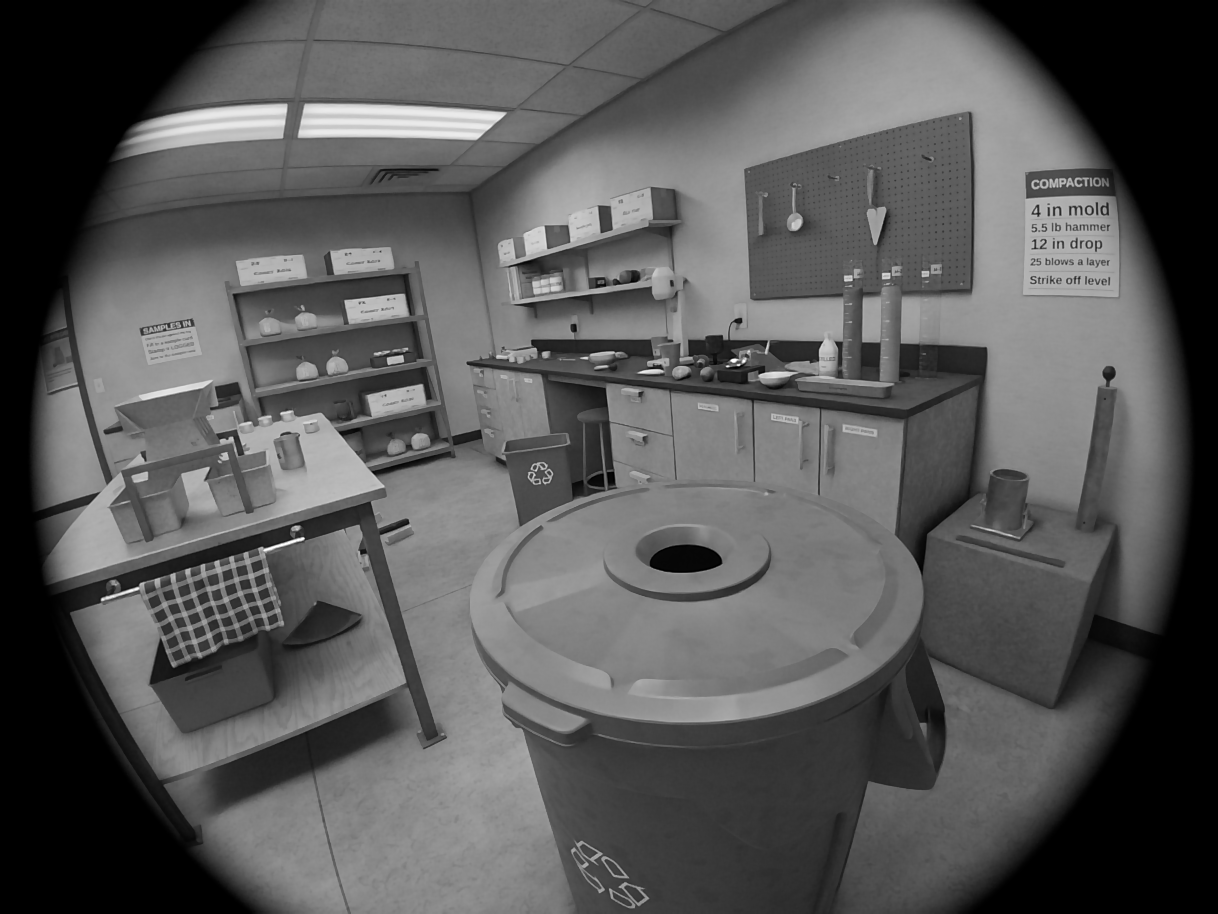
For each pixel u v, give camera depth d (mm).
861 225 1900
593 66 2388
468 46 2025
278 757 1478
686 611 666
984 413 1729
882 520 1518
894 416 1394
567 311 3877
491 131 3162
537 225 3919
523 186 3944
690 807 574
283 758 1475
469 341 5061
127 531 1064
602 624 658
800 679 525
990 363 1671
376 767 1440
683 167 2582
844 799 615
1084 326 1398
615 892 700
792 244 2173
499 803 1304
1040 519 1534
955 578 1510
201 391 1091
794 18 1860
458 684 1785
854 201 1894
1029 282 1497
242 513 1210
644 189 2566
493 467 4289
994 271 1581
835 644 570
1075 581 1216
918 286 1788
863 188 1849
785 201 2140
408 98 2465
